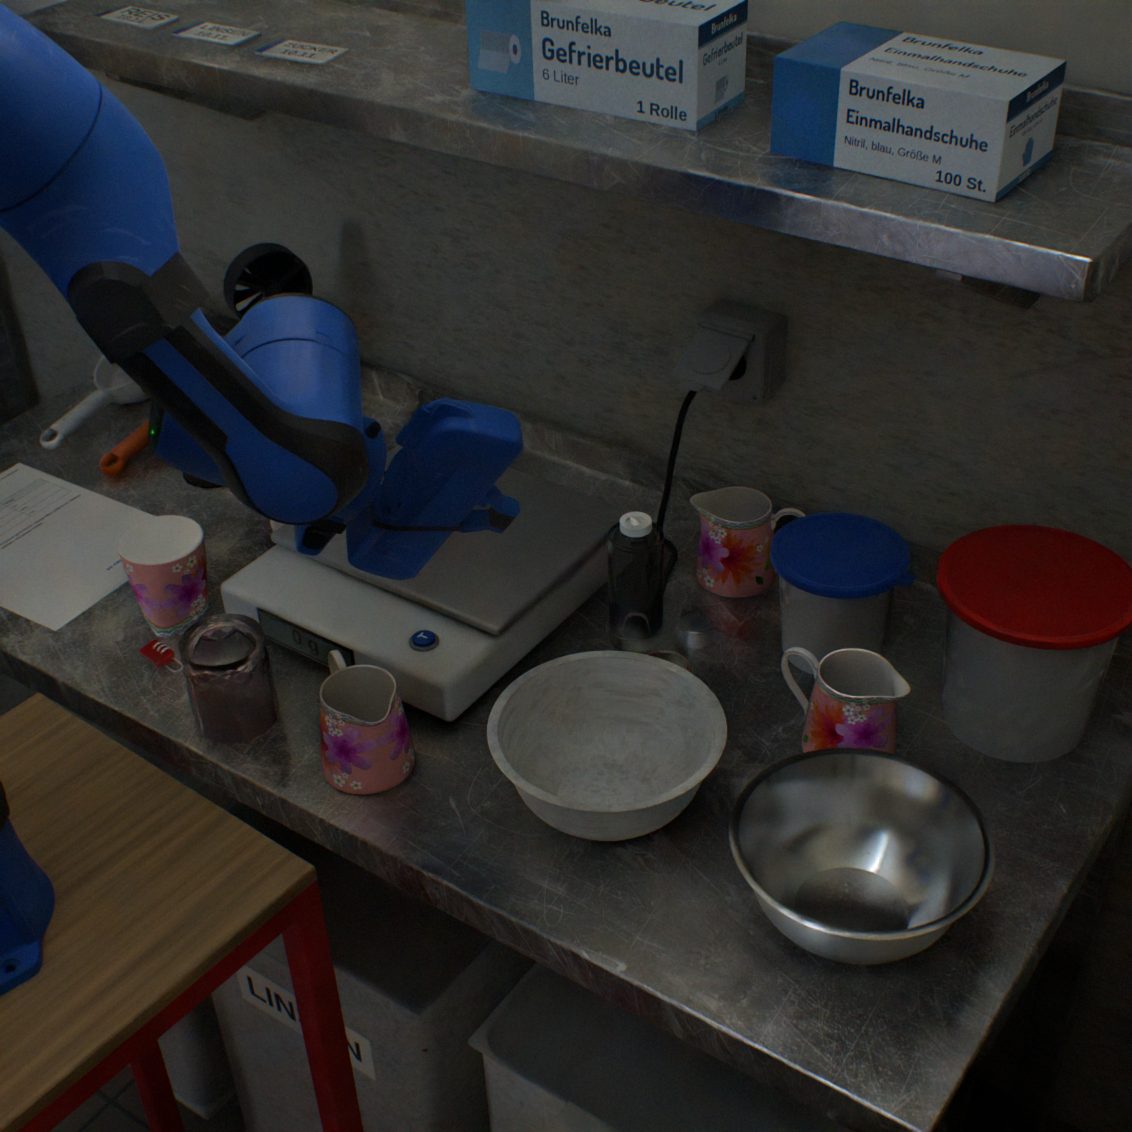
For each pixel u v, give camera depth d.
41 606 1.627
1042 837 1.315
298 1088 1.783
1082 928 1.657
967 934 1.232
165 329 0.970
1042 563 1.369
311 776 1.405
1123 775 1.373
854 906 1.257
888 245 1.175
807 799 1.292
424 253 1.809
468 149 1.370
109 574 1.670
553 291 1.721
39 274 2.301
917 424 1.530
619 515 1.601
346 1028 1.623
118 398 1.944
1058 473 1.465
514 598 1.490
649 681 1.393
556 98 1.378
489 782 1.391
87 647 1.569
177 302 0.975
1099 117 1.258
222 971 1.217
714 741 1.309
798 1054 1.145
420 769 1.408
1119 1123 1.875
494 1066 1.474
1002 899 1.261
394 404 1.953
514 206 1.691
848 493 1.624
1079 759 1.392
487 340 1.821
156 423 1.150
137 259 0.959
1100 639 1.282
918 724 1.436
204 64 1.513
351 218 1.850
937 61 1.202
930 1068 1.132
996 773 1.380
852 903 1.260
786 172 1.236
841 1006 1.179
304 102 1.459
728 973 1.208
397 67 1.482
